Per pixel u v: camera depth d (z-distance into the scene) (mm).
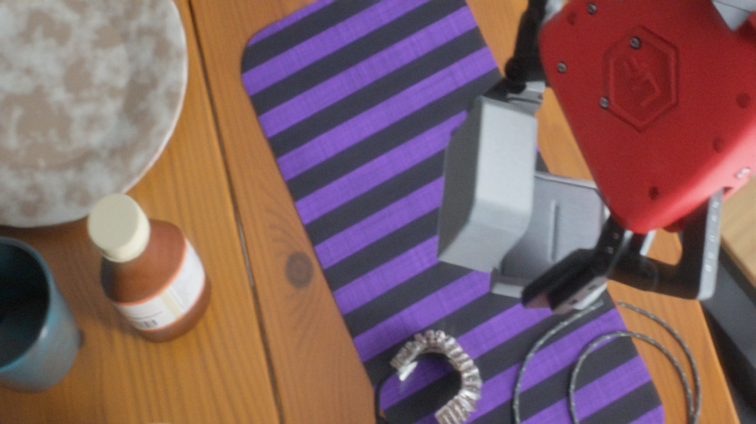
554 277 687
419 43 1120
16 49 1128
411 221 1074
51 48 1127
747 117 625
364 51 1120
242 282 1067
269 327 1055
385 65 1115
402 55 1117
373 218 1076
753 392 1573
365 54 1119
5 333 1057
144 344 1056
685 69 640
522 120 680
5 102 1114
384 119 1101
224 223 1082
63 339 1007
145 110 1100
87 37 1128
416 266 1063
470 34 1120
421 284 1059
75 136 1102
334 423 1031
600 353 1036
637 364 1032
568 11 679
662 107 646
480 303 1052
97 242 902
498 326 1046
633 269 672
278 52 1123
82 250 1081
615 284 1054
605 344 1038
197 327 1058
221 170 1096
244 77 1118
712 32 634
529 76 705
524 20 712
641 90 653
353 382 1040
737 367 1571
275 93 1112
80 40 1128
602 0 668
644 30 654
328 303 1059
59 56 1124
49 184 1086
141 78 1112
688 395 1023
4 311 1058
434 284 1058
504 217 664
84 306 1067
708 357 1035
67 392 1047
